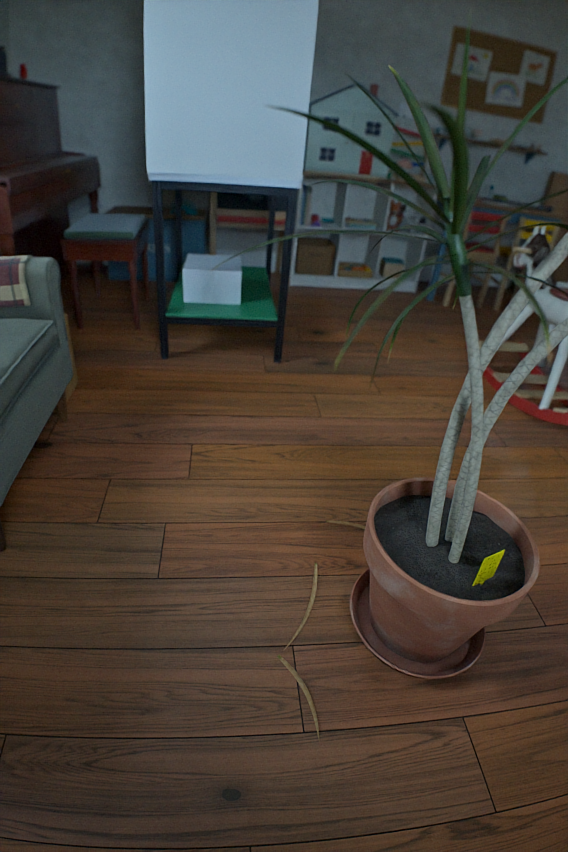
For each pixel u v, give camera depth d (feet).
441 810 2.459
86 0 8.204
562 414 5.597
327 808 2.464
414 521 3.315
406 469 5.253
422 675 3.090
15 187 5.430
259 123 5.416
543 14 8.755
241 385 6.636
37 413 4.229
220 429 5.658
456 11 8.785
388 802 2.500
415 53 9.275
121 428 5.524
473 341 2.207
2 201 5.257
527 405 6.307
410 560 2.986
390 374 7.290
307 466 5.167
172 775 2.561
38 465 4.840
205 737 2.776
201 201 10.766
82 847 2.169
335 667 3.237
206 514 4.430
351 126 9.219
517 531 3.148
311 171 9.670
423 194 1.873
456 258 2.034
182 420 5.764
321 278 10.875
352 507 4.660
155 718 2.842
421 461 5.403
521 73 9.510
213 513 4.448
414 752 2.755
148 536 4.146
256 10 4.719
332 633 3.468
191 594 3.671
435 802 2.499
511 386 2.551
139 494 4.594
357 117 9.127
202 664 3.187
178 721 2.840
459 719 2.943
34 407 4.162
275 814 2.424
